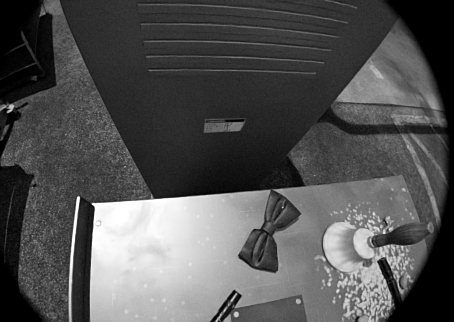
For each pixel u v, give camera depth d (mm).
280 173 1232
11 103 1247
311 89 379
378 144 1438
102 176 1101
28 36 1359
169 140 483
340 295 286
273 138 533
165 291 268
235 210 331
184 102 374
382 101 1675
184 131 457
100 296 254
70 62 1469
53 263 876
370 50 302
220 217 323
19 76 1364
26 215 952
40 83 1349
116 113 377
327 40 280
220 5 227
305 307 275
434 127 1655
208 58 292
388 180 392
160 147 507
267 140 539
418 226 192
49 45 1546
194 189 837
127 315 249
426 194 1291
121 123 405
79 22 219
